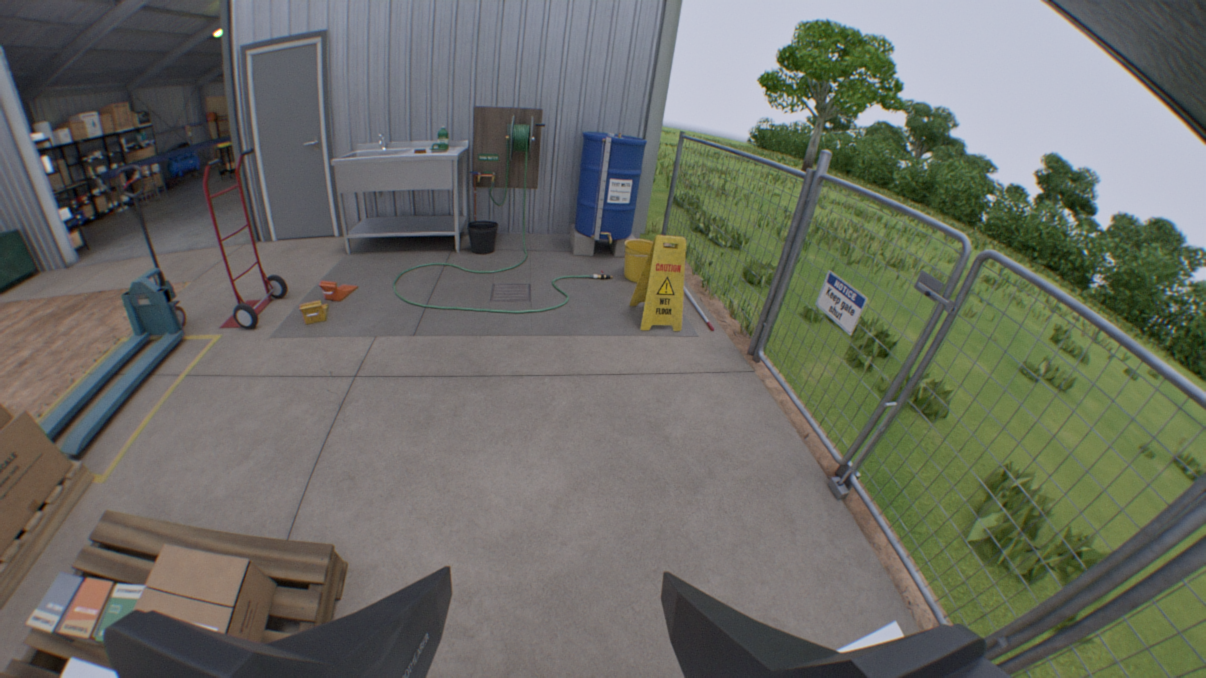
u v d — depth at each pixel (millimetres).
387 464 1473
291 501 1219
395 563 1141
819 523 1492
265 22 2098
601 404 1977
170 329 1717
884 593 1206
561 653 1002
